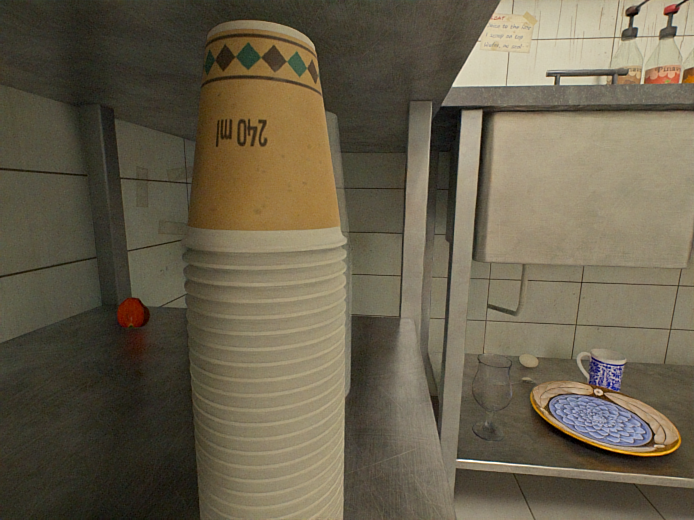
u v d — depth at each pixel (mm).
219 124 146
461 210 639
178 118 702
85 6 288
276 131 146
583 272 1201
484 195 657
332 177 171
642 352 1228
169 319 580
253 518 166
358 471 264
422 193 570
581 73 660
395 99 544
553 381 1018
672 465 734
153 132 829
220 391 157
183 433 303
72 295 628
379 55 377
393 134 841
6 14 303
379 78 449
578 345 1245
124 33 335
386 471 264
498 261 672
